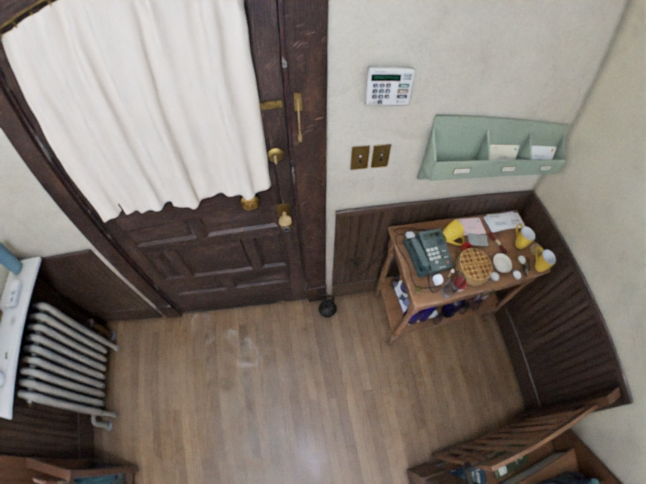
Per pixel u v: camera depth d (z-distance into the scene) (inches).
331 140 39.74
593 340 40.86
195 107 31.44
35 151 26.82
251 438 59.09
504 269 52.04
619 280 35.37
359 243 61.71
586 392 40.84
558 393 49.37
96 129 27.61
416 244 52.47
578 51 28.65
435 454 53.36
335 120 37.08
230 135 33.50
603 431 34.06
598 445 34.26
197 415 61.28
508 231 57.52
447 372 68.60
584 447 37.40
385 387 67.08
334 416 63.01
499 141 43.30
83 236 43.92
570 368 46.74
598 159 37.30
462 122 39.32
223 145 35.92
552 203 51.71
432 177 43.62
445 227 54.64
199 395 64.36
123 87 25.22
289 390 66.59
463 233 54.44
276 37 26.72
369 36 27.87
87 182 34.33
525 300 63.40
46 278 50.80
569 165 44.89
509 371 67.31
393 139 41.21
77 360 52.21
